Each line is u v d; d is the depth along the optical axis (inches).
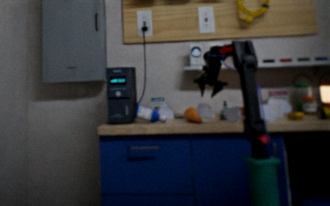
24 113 91.29
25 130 91.25
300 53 87.41
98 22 90.04
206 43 90.53
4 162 79.52
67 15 91.25
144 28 89.50
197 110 79.41
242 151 68.40
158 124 72.47
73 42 90.00
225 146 68.91
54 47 90.41
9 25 86.08
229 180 67.92
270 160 58.41
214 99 88.27
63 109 92.48
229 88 88.22
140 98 90.50
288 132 84.65
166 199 68.79
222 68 84.22
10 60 85.45
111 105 75.06
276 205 57.45
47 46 90.67
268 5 86.71
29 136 92.51
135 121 78.04
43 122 92.61
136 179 70.00
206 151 69.20
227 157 68.57
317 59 83.60
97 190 88.44
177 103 89.21
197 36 90.37
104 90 91.91
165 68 90.85
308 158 83.29
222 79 88.75
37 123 92.76
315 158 83.10
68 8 91.50
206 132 68.81
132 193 69.71
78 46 89.69
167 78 90.42
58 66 89.55
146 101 90.21
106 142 71.76
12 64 86.36
